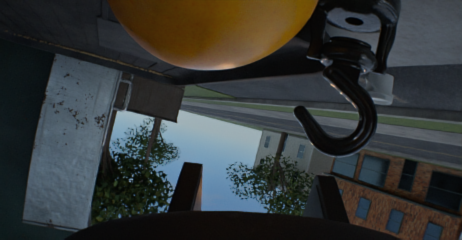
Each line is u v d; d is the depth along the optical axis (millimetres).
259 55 77
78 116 609
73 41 458
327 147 139
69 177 610
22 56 691
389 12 121
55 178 597
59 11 279
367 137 134
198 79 498
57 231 767
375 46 191
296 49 235
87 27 331
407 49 177
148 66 563
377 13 123
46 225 590
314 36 138
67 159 605
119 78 641
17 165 709
